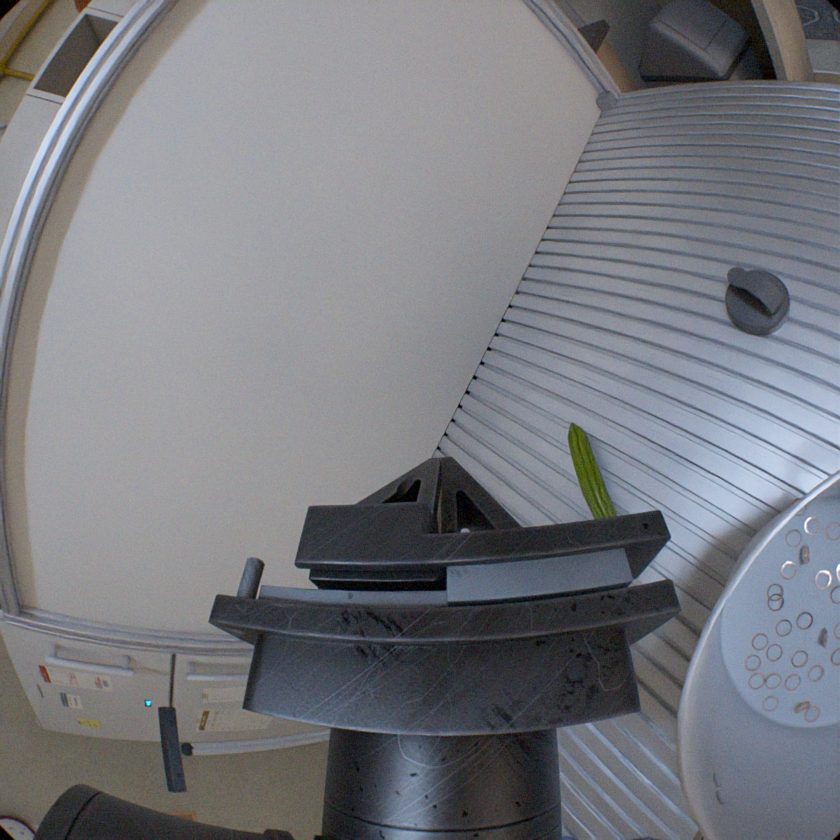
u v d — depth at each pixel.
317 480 0.679
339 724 0.052
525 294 0.728
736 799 0.105
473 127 0.531
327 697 0.056
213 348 0.489
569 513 0.521
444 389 0.747
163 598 0.590
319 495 0.695
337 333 0.584
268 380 0.555
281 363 0.556
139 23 0.186
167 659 0.707
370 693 0.057
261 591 0.079
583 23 0.744
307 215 0.478
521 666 0.057
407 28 0.386
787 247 0.315
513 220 0.659
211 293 0.455
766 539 0.140
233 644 0.696
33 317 0.313
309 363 0.581
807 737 0.144
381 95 0.436
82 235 0.316
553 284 0.674
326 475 0.685
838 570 0.208
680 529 0.385
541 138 0.603
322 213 0.488
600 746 0.347
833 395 0.257
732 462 0.353
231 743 0.457
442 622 0.063
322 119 0.417
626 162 0.565
